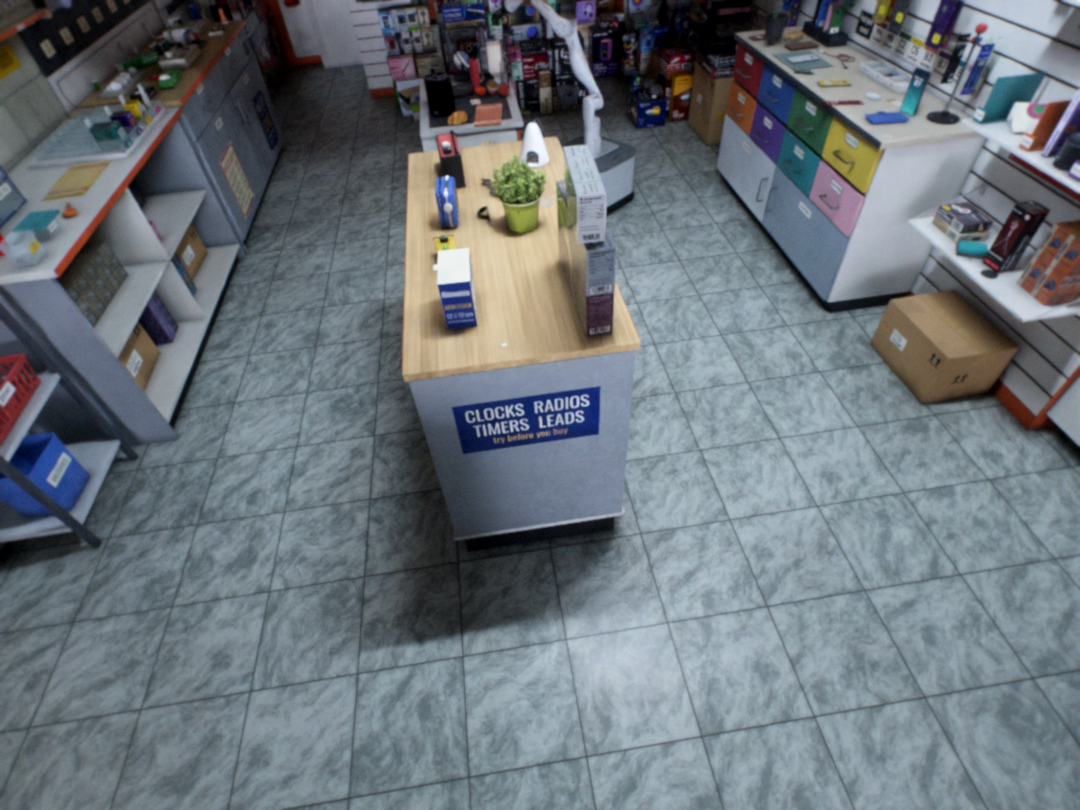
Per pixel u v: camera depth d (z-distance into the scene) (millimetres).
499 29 4620
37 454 2181
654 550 2072
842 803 1537
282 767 1672
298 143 4776
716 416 2486
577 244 1404
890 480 2215
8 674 1904
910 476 2222
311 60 6205
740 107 3412
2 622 2030
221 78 3562
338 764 1669
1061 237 1914
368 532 2193
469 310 1506
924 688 1715
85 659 1923
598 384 1550
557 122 4758
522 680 1796
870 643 1811
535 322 1541
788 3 3441
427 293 1659
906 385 2535
